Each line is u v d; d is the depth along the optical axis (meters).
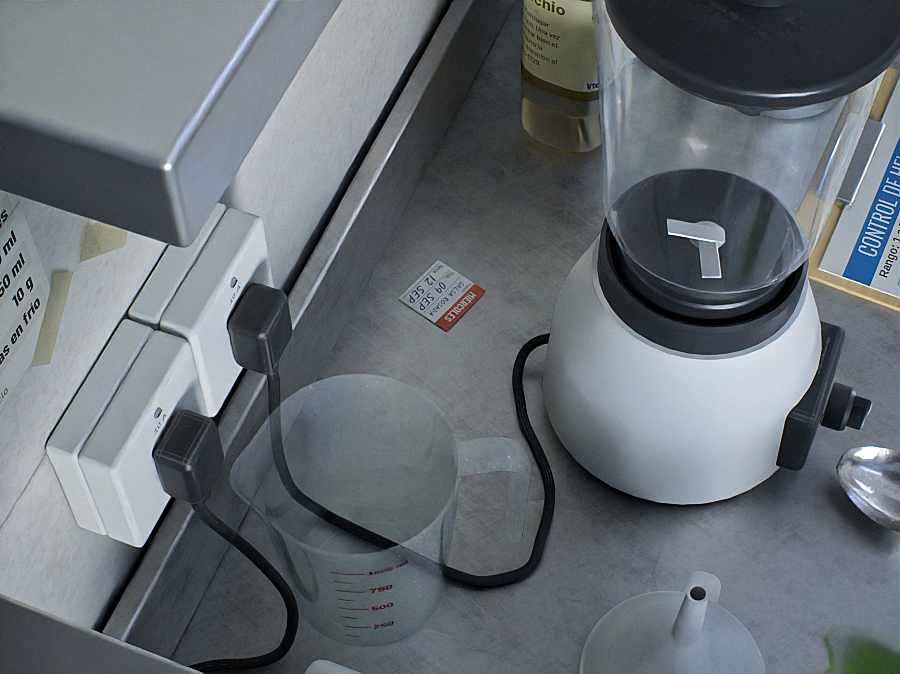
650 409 0.955
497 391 1.090
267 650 0.983
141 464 0.785
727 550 1.020
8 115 0.325
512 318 1.124
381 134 1.104
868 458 1.042
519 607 0.998
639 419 0.962
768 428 0.972
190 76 0.329
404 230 1.170
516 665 0.976
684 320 0.918
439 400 1.086
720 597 1.001
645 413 0.958
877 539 1.023
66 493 0.799
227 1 0.342
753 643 0.974
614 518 1.033
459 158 1.209
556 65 1.135
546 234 1.167
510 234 1.167
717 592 1.000
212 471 0.814
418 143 1.155
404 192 1.160
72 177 0.333
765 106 0.730
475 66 1.243
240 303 0.840
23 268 0.687
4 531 0.753
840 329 1.011
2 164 0.339
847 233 1.160
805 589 1.003
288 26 0.353
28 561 0.790
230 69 0.332
